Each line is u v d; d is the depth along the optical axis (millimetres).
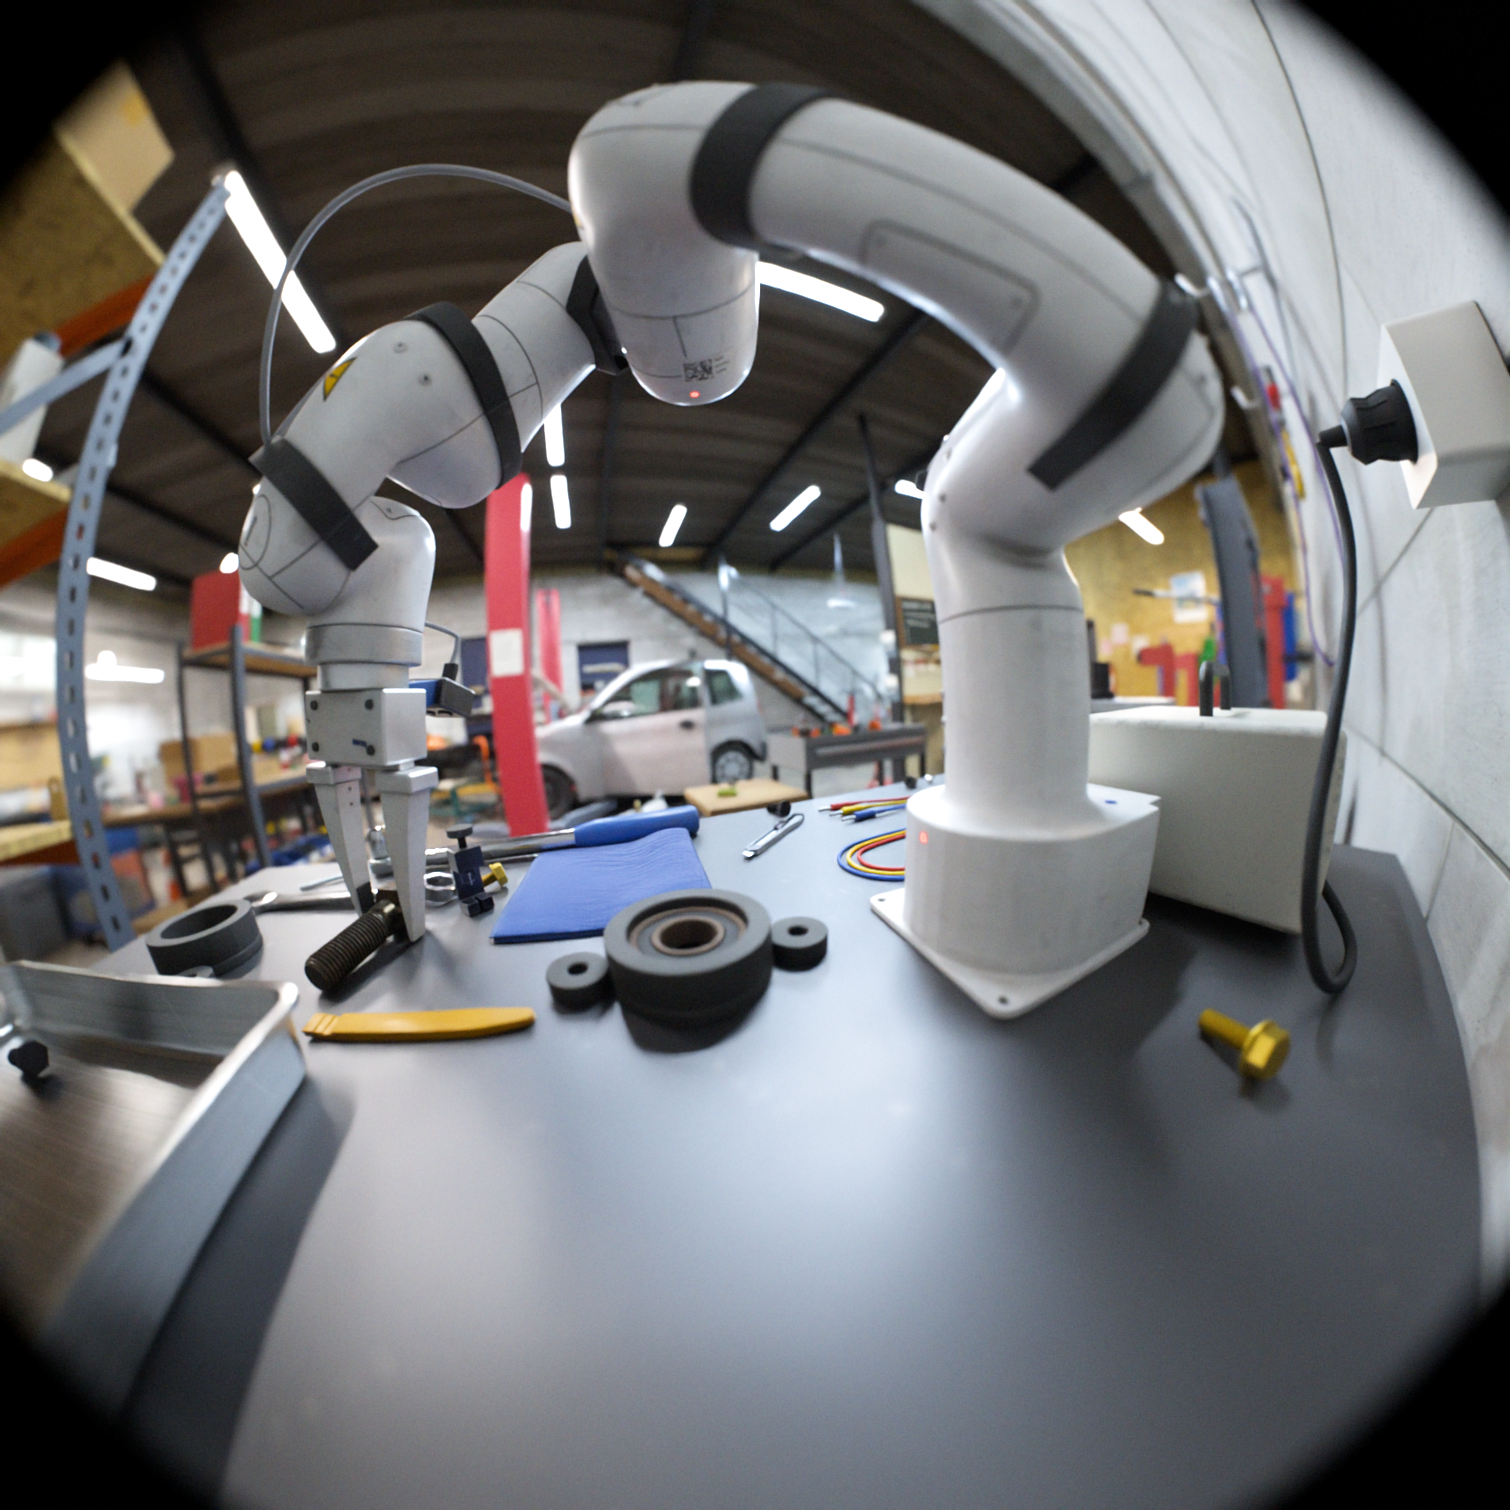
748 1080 126
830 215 57
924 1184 75
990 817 171
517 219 924
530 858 384
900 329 1927
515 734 2546
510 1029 149
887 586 3188
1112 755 202
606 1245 62
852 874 307
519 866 361
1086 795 163
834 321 1920
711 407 2887
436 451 146
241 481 1772
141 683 2300
